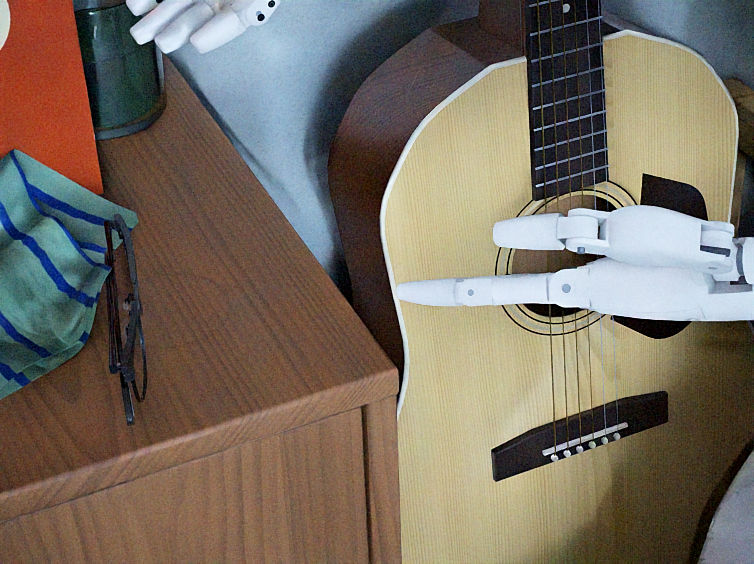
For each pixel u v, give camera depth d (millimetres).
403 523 1159
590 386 1163
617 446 1215
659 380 1205
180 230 914
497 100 1044
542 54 1035
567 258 1245
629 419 1198
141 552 806
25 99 880
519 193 1081
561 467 1200
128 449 765
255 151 1219
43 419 785
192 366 814
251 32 1160
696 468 1260
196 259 890
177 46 726
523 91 1049
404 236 1057
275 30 1168
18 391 803
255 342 828
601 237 610
